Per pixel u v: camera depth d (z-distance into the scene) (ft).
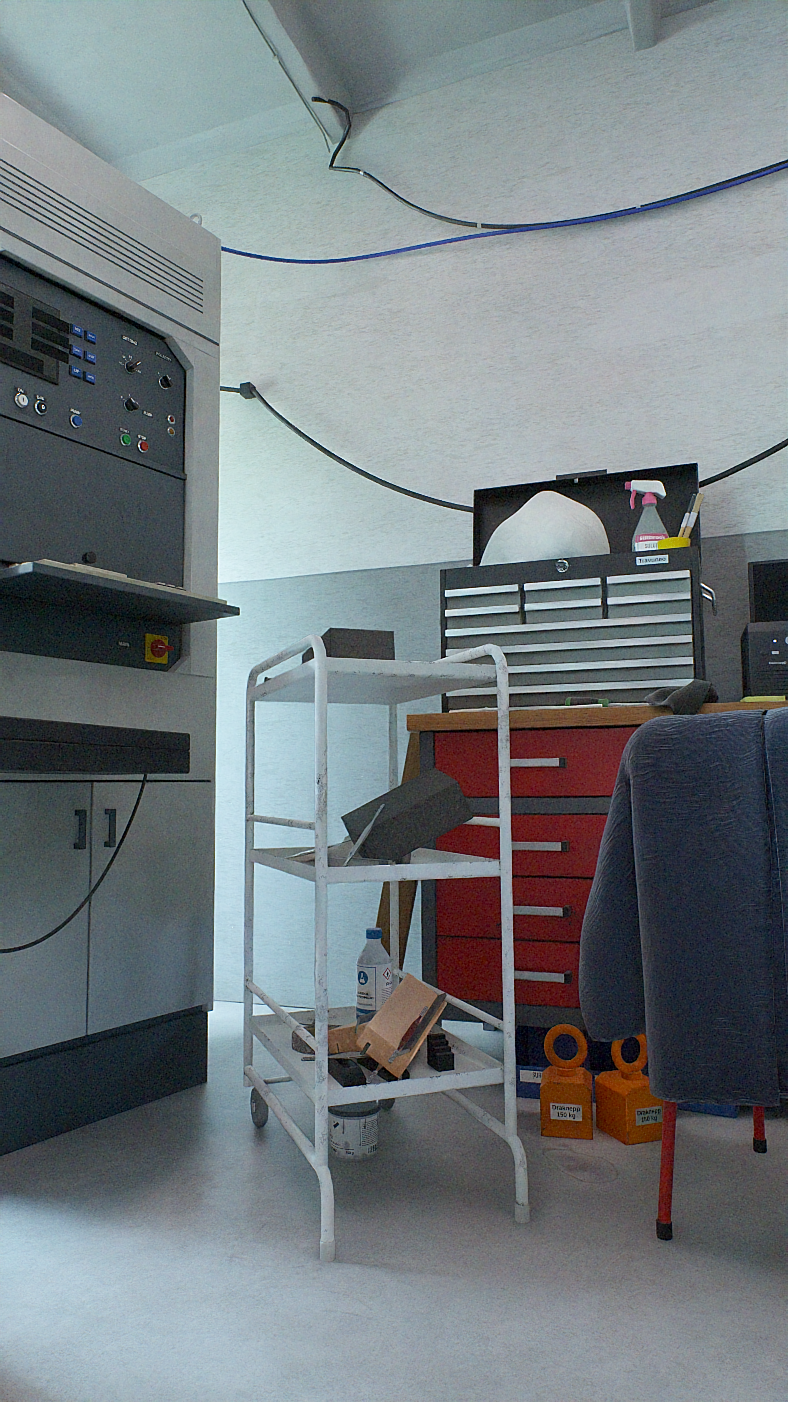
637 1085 5.815
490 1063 5.134
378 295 9.716
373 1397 3.380
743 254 8.445
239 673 9.918
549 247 9.101
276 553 9.883
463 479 9.211
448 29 9.175
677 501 8.141
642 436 8.626
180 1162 5.517
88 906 6.167
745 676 6.798
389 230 9.735
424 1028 5.121
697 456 8.436
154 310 6.949
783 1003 4.208
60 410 6.349
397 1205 4.930
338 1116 5.542
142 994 6.489
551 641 7.144
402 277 9.636
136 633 6.779
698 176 8.648
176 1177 5.304
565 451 8.871
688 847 4.508
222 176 10.541
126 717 6.516
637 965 4.614
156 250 7.007
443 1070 5.117
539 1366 3.554
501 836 5.013
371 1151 5.552
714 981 4.371
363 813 5.455
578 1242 4.517
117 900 6.361
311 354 9.939
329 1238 4.366
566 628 7.111
